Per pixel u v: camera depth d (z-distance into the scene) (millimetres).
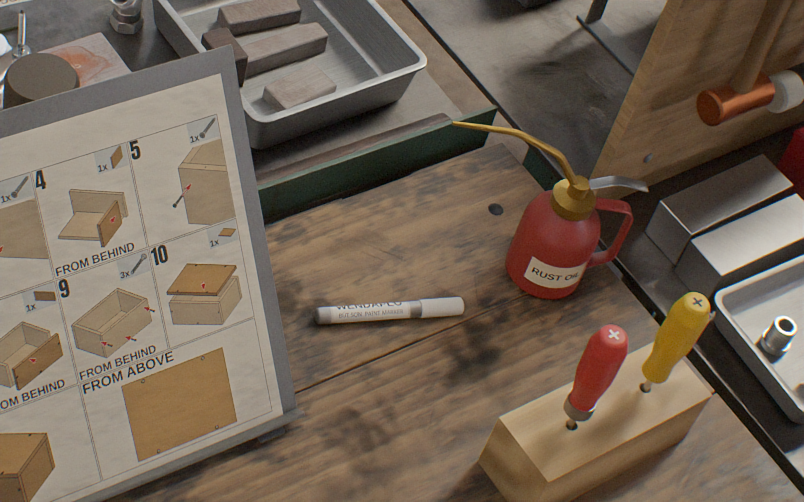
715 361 1385
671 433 1253
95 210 1110
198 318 1170
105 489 1143
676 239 1453
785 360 1398
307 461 1210
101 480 1143
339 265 1369
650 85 1378
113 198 1117
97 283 1119
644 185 1325
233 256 1179
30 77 1212
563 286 1367
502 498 1214
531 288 1373
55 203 1092
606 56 1653
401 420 1255
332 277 1357
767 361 1349
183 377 1170
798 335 1424
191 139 1145
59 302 1104
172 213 1145
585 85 1611
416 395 1277
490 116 1520
